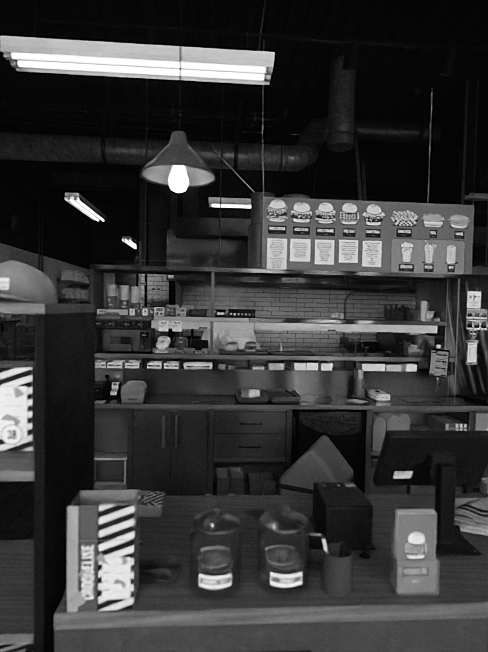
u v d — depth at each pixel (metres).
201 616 1.078
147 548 1.345
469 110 4.359
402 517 1.151
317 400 3.662
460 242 3.825
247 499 1.704
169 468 3.355
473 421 3.499
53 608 1.120
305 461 2.528
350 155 5.553
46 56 2.060
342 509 1.367
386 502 1.703
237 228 5.138
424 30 3.663
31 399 1.178
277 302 6.552
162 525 1.488
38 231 7.099
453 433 1.421
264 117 4.877
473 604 1.124
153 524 1.494
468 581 1.214
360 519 1.377
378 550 1.361
